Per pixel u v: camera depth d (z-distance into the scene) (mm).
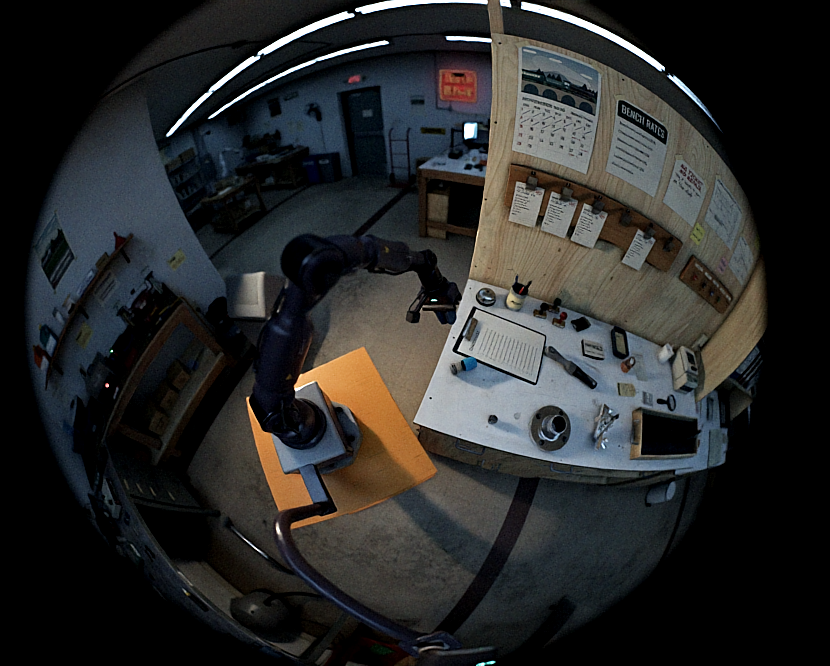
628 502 683
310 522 455
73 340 432
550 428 519
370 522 1031
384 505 1108
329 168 4330
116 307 860
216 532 803
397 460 586
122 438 762
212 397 1587
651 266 497
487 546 842
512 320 843
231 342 1971
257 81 2097
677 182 235
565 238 657
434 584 690
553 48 198
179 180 3150
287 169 4486
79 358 488
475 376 714
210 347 1483
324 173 4479
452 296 541
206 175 3945
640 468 361
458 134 3188
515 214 675
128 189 699
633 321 691
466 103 2667
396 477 553
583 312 825
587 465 454
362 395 726
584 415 565
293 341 304
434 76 2434
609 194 455
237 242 3300
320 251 262
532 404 628
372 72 2634
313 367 1776
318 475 428
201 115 2483
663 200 321
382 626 72
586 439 511
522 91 370
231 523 893
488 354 756
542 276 818
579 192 503
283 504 486
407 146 3511
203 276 1701
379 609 545
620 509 679
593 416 554
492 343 782
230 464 1225
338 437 485
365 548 904
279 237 3175
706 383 329
